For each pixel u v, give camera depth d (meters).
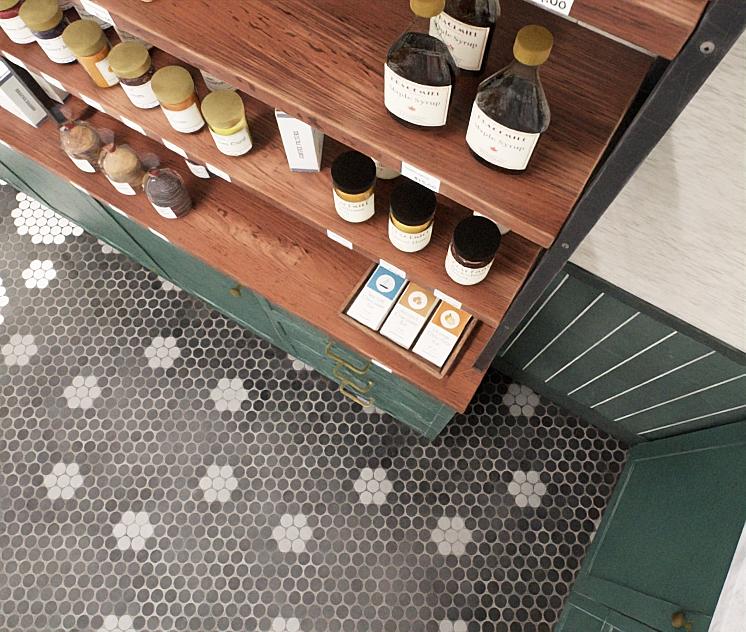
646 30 0.334
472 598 1.739
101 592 1.730
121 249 1.967
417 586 1.748
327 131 0.637
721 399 1.292
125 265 2.116
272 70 0.643
